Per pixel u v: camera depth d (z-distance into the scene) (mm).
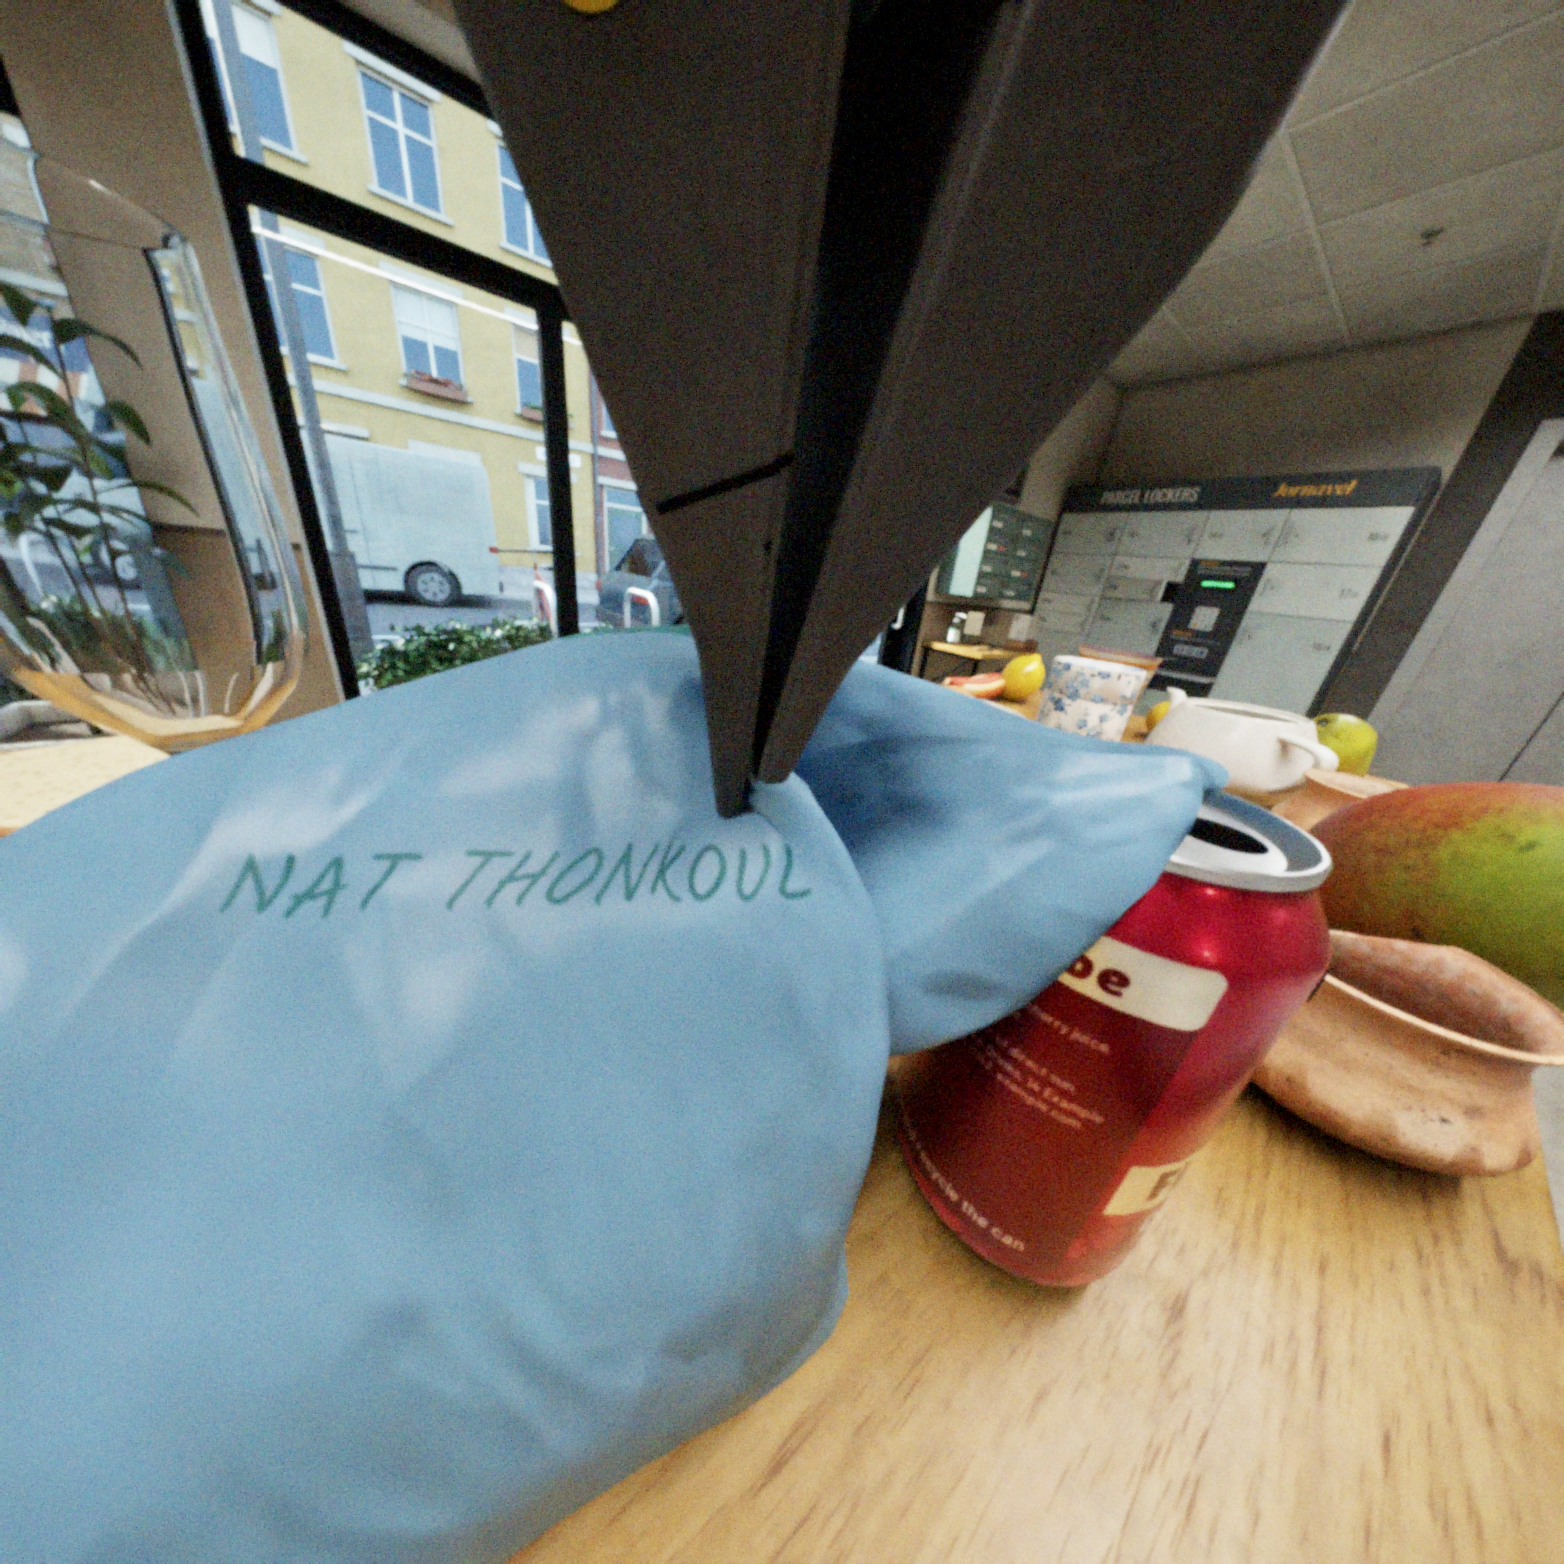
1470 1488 98
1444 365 2443
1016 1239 108
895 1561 84
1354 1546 90
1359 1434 103
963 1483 92
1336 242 1963
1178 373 3165
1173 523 3008
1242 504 2755
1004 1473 93
